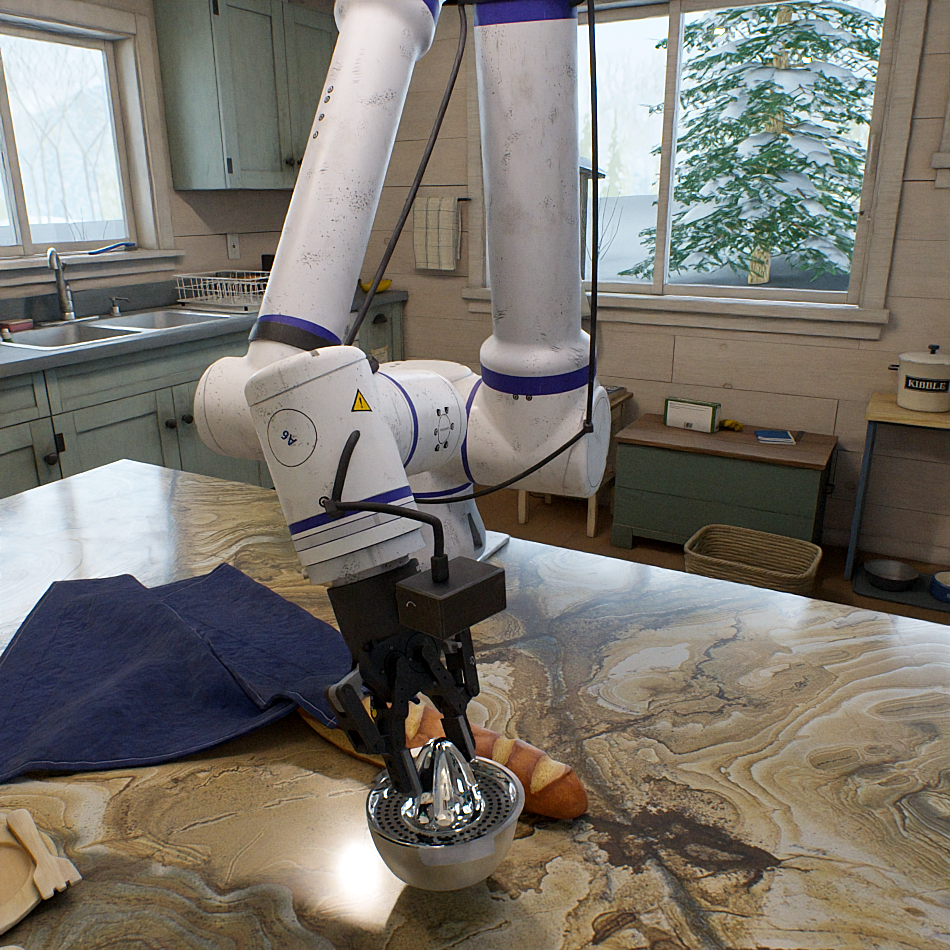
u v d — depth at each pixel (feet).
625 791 2.520
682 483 10.046
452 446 2.518
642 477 10.284
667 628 3.476
